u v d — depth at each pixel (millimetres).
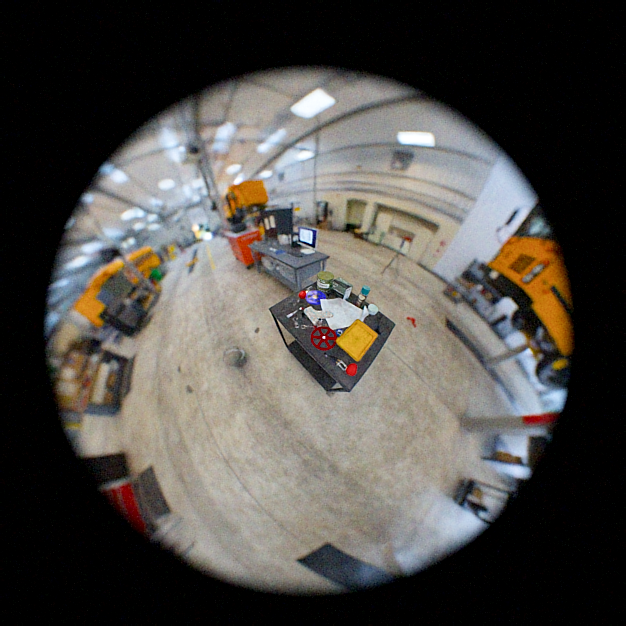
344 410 1261
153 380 1178
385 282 2874
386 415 1170
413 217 3331
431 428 924
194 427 952
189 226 9225
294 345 1608
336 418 1208
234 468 752
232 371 1511
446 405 1061
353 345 713
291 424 1168
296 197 6546
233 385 1396
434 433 866
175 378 1310
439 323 2076
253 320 2049
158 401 996
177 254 8101
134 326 1599
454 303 2701
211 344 1748
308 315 814
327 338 732
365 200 3996
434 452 696
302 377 1513
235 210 5363
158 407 938
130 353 1372
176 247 7498
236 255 3351
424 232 3196
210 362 1559
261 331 1916
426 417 1040
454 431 766
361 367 635
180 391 1206
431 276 3761
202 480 526
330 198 5150
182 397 1160
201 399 1210
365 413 1218
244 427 1095
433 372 1425
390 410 1200
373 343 722
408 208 2878
